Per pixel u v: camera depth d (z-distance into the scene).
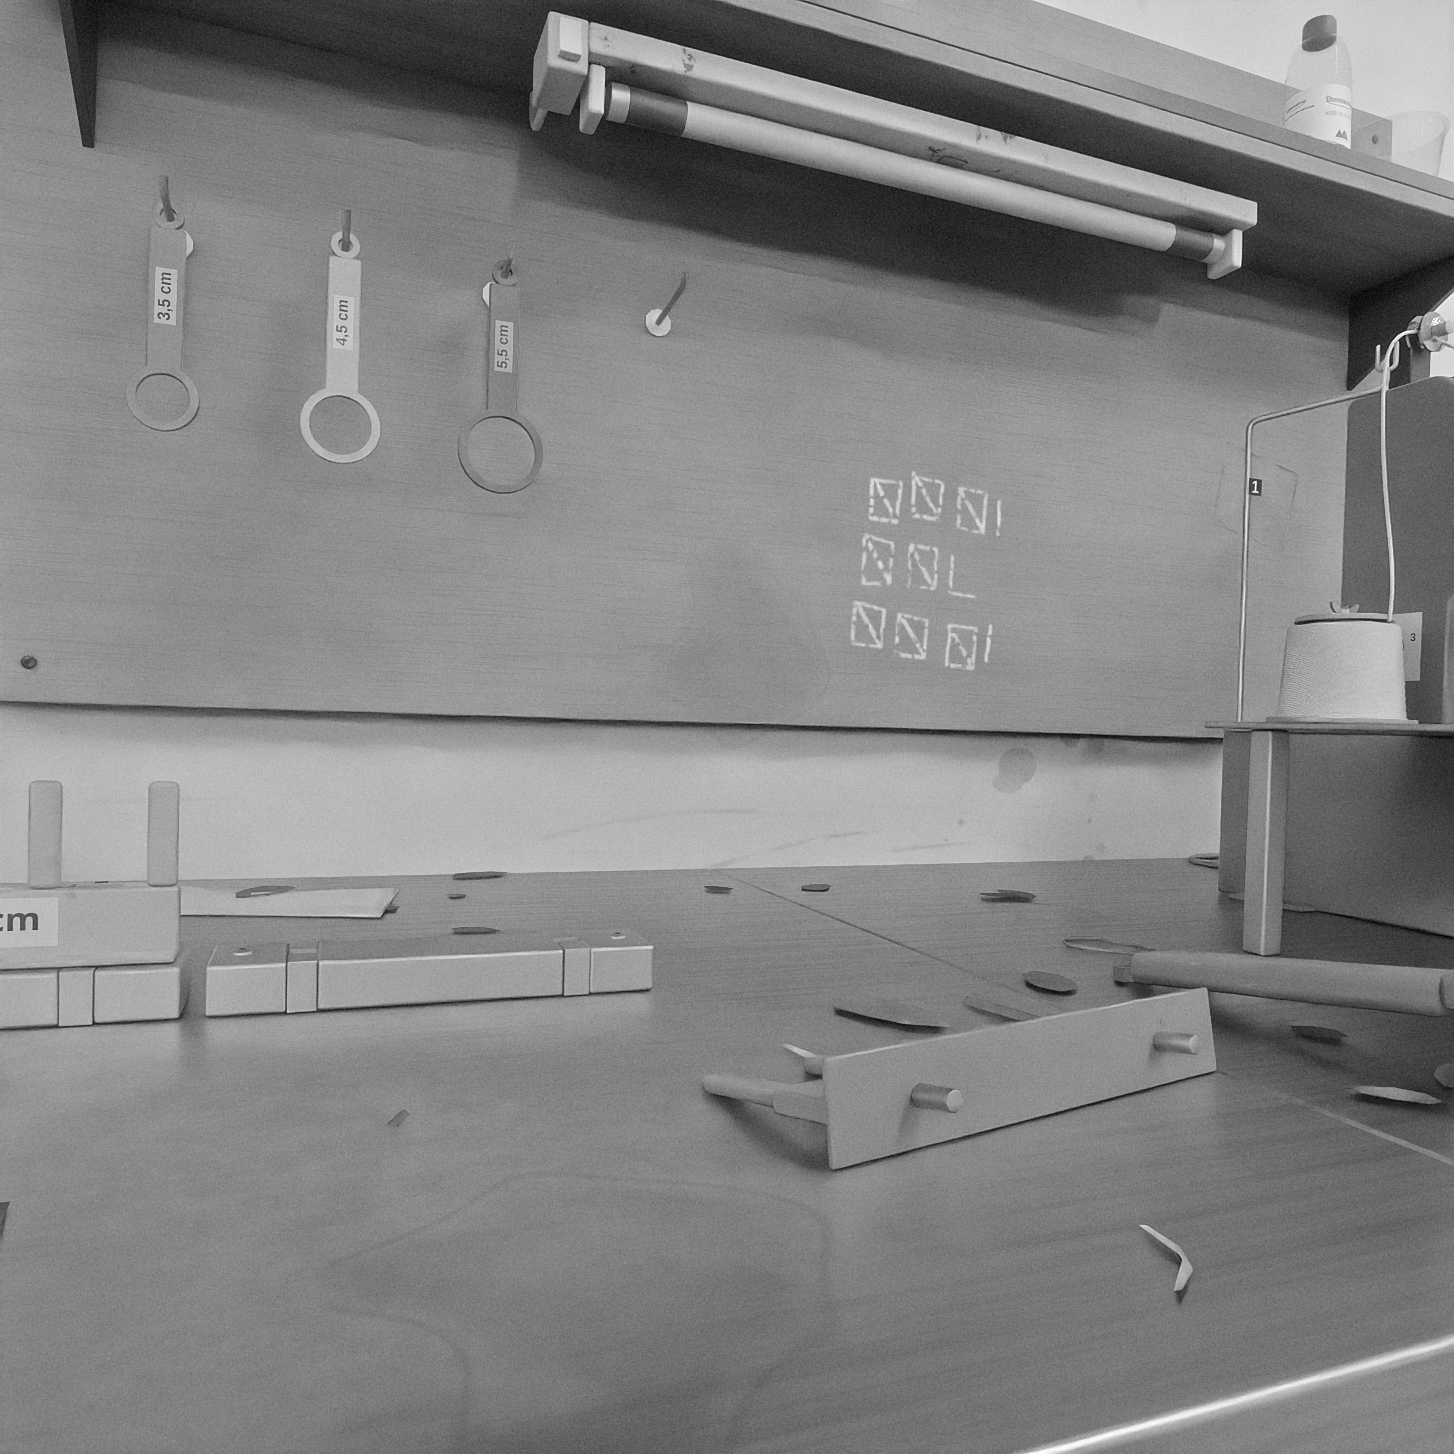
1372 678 0.821
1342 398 0.849
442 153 0.874
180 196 0.806
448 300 0.879
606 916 0.711
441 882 0.835
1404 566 0.886
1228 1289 0.251
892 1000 0.513
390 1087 0.372
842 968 0.578
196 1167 0.301
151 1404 0.197
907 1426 0.198
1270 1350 0.226
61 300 0.780
